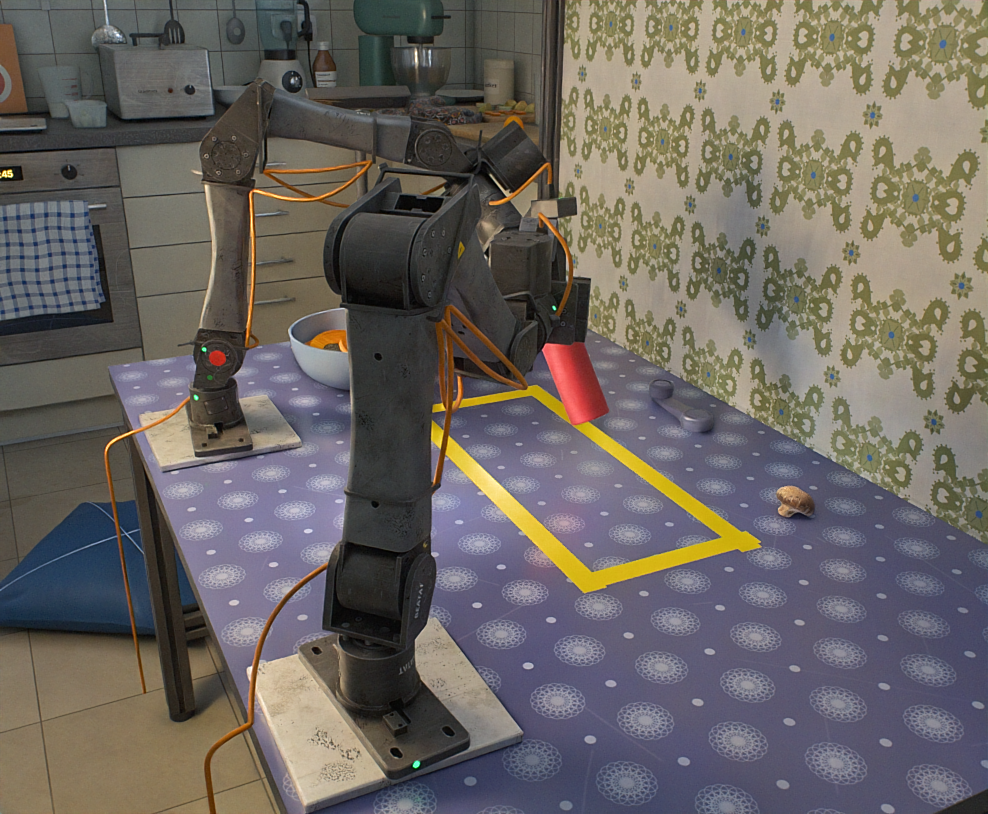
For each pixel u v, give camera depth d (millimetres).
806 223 1301
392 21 3246
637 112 1593
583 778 790
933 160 1110
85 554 2183
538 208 1225
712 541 1133
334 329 1671
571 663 925
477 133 2654
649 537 1140
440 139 1238
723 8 1373
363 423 782
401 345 742
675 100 1502
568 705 871
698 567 1082
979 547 1127
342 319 1676
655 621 988
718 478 1281
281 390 1546
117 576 2122
